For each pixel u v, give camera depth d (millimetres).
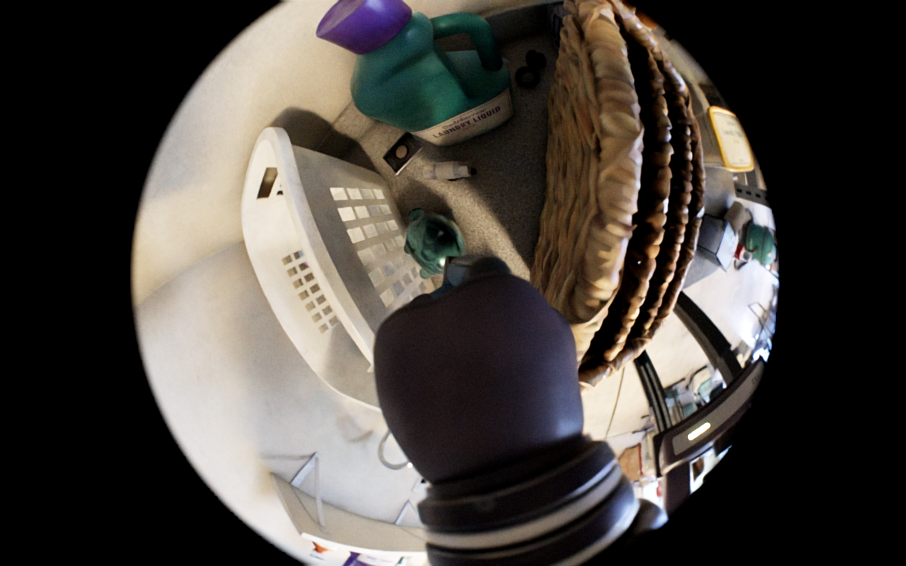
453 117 183
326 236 190
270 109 119
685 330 822
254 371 307
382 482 457
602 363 142
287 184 132
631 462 1331
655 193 82
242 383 255
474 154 288
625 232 58
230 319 286
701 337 286
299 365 450
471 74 134
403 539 203
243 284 350
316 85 140
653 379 389
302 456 295
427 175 274
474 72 132
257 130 133
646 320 154
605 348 141
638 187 50
